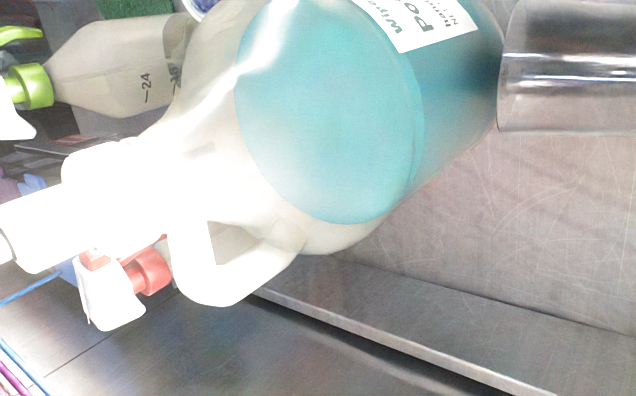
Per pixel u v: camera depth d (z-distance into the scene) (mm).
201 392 390
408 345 380
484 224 391
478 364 344
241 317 484
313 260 528
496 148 359
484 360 347
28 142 722
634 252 324
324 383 380
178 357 437
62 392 414
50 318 535
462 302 417
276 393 377
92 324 511
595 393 305
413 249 452
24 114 2622
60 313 542
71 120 2105
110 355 455
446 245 425
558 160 333
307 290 472
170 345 456
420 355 376
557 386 315
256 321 474
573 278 360
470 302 415
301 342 433
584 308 364
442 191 405
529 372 330
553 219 352
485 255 403
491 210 382
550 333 364
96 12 651
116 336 483
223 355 431
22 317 545
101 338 484
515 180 359
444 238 423
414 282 458
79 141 709
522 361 341
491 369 338
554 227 354
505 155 357
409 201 432
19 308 566
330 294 459
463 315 400
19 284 627
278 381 390
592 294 355
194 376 410
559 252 359
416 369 380
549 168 339
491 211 383
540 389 315
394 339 388
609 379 314
